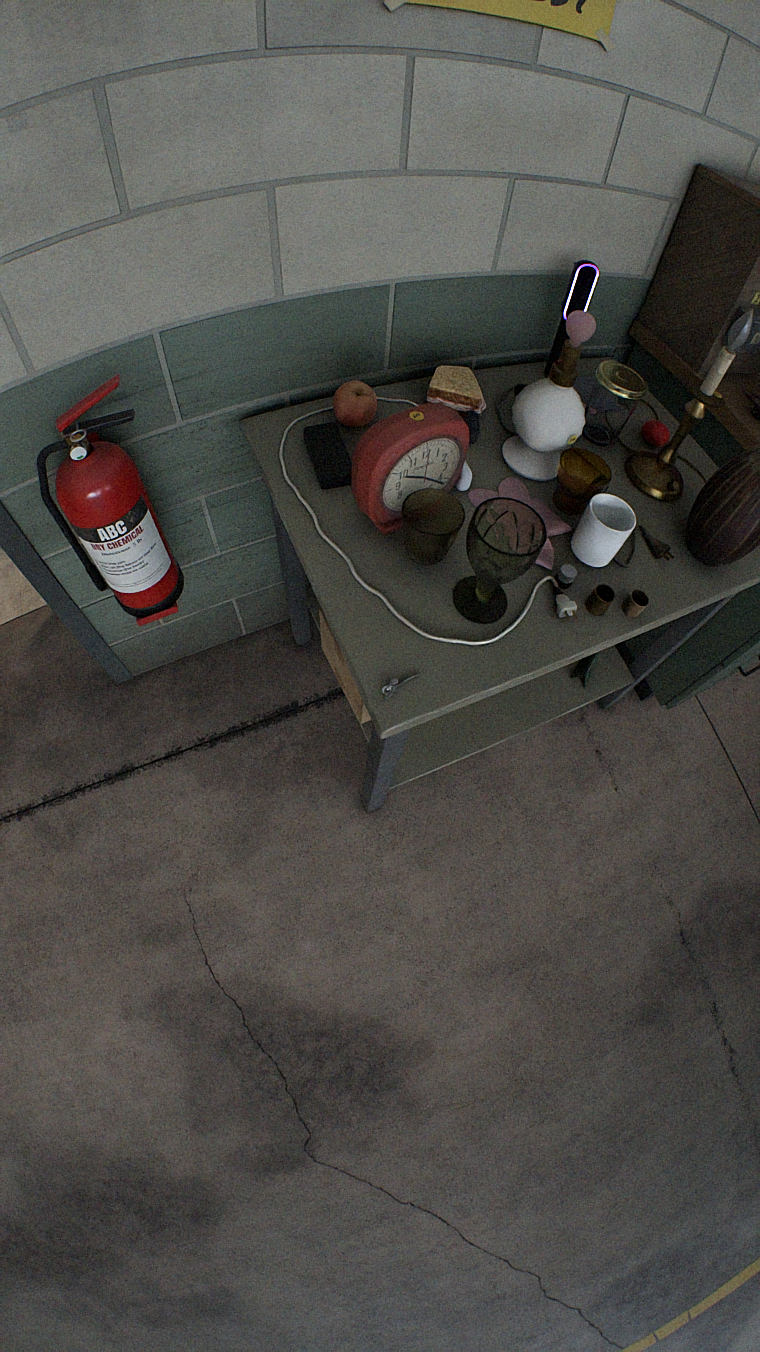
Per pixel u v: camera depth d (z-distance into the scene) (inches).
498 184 24.06
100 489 29.50
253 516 46.57
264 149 18.86
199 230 22.20
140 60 12.00
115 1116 43.19
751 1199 37.31
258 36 12.61
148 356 28.52
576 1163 41.98
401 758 50.10
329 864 54.64
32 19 7.75
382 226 25.52
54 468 32.71
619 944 51.50
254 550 50.92
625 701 62.23
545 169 23.28
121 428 32.56
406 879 54.22
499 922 52.60
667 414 38.07
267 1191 40.93
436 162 21.94
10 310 21.37
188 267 24.10
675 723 61.29
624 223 28.15
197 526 44.72
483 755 59.37
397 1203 40.70
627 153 22.21
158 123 15.55
